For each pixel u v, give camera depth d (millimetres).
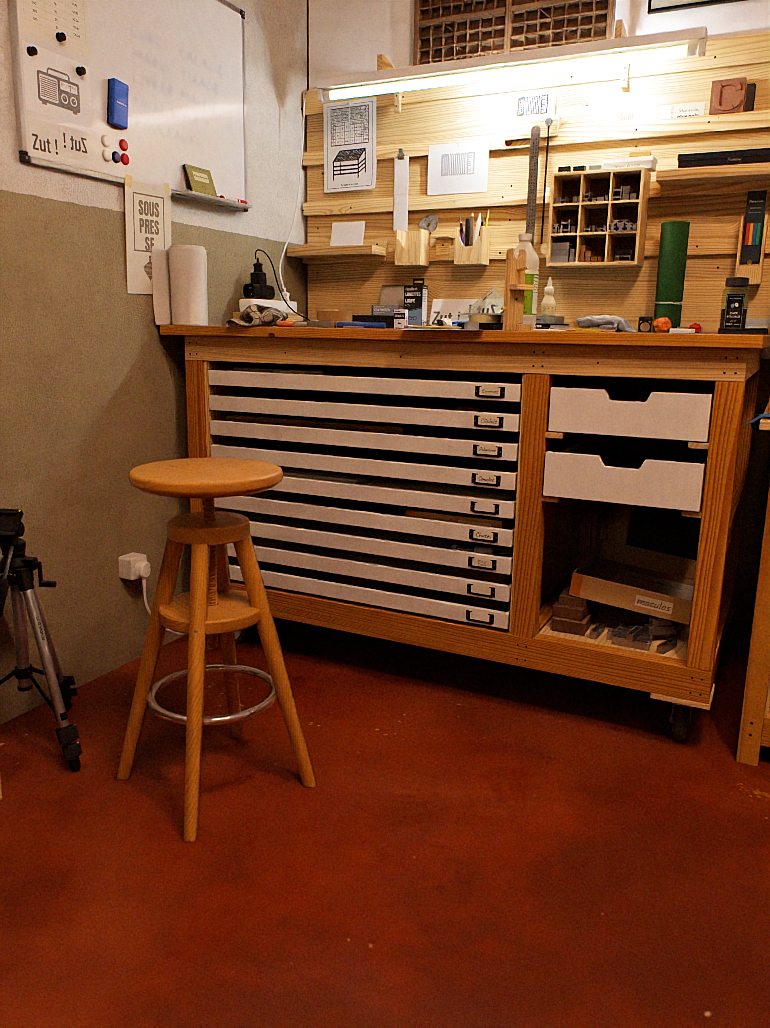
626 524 2588
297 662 2474
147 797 1754
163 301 2394
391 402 2636
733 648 2642
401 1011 1214
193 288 2364
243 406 2345
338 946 1340
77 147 2060
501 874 1524
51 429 2100
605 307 2610
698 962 1319
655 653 1995
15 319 1967
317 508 2298
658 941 1363
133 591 2438
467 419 2048
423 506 2148
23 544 1849
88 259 2146
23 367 2002
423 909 1429
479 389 2017
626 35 2357
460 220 2698
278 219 2888
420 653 2558
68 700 2116
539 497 1998
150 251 2333
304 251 2900
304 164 2968
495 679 2376
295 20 2847
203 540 1615
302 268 3061
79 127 2058
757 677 1882
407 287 2775
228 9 2511
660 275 2408
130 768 1813
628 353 1842
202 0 2404
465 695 2269
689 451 2373
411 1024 1192
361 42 2829
